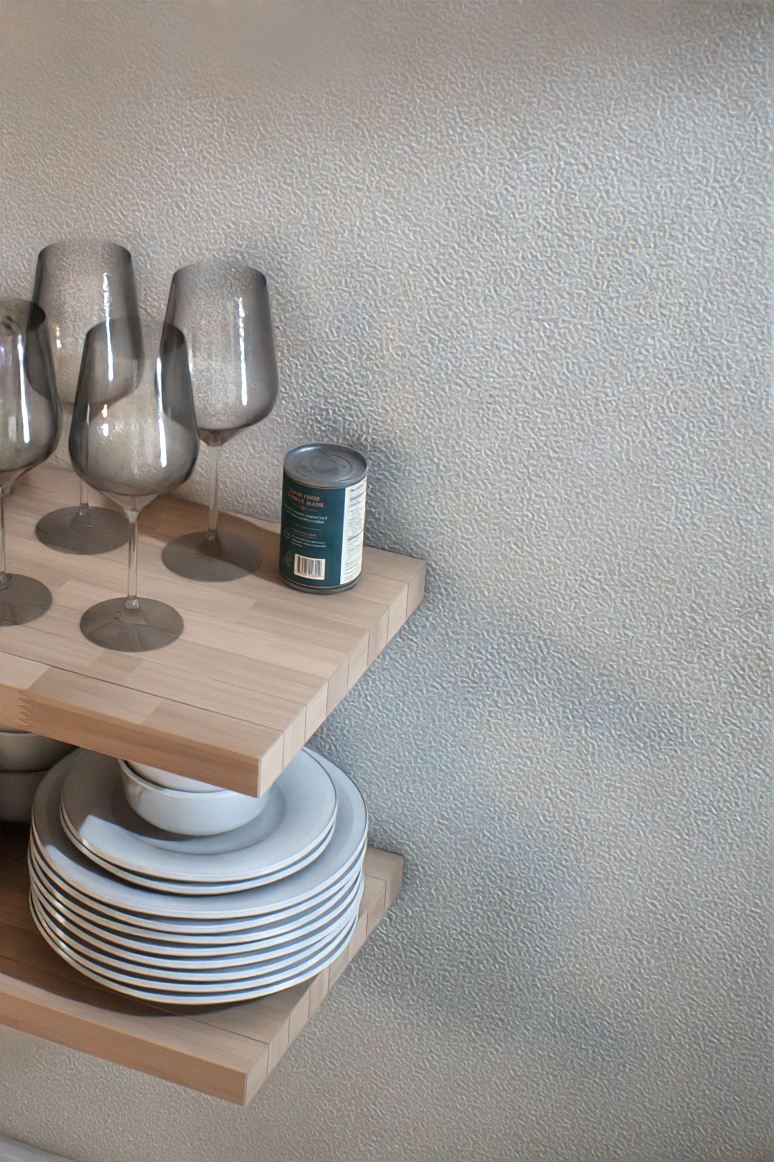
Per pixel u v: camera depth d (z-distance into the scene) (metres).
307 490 2.083
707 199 1.928
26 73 2.151
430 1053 2.403
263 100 2.063
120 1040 2.111
